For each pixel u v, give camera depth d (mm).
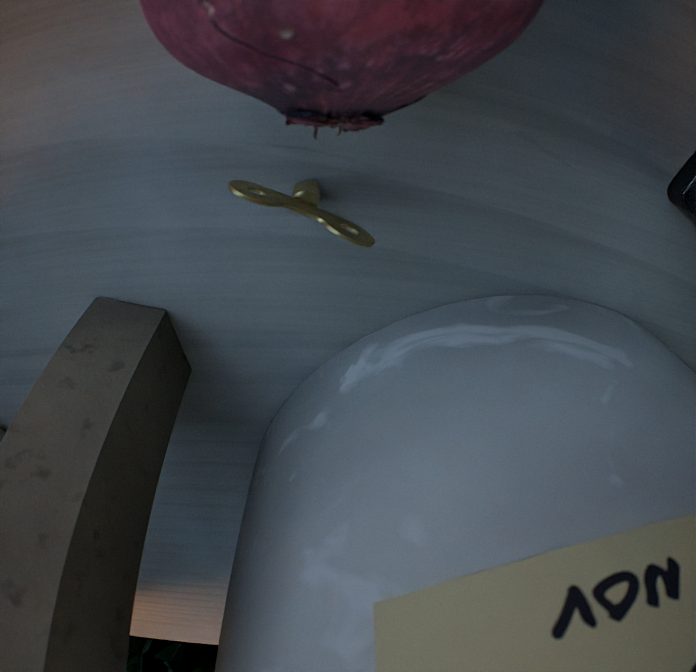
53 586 69
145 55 74
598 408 97
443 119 102
